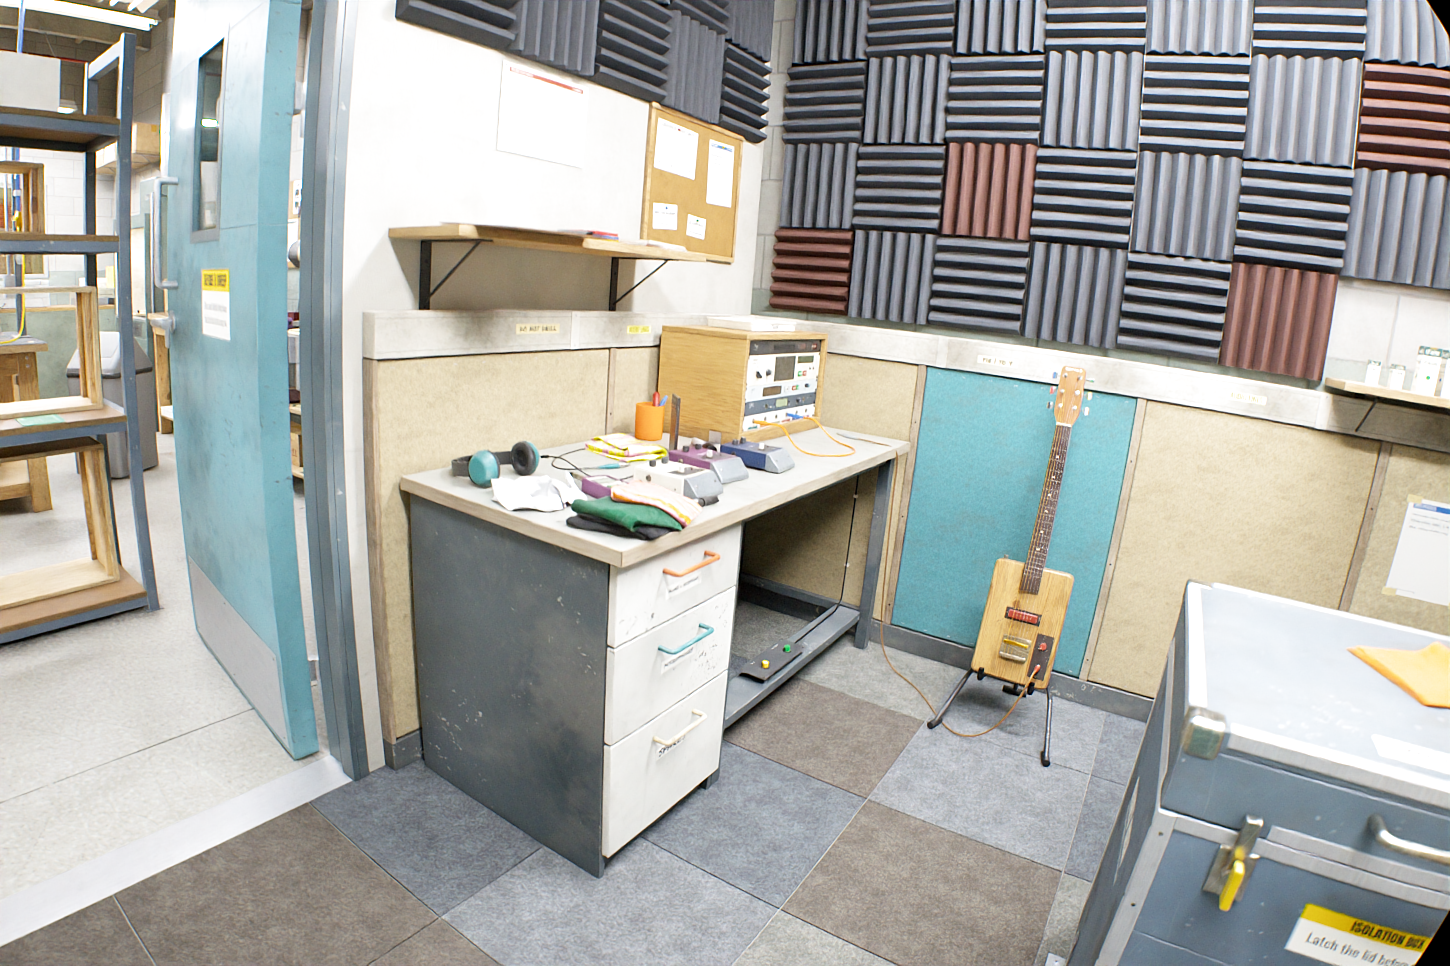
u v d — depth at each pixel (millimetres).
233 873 1312
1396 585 1698
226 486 1738
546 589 1390
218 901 1235
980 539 2393
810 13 2412
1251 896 695
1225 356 1894
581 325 1991
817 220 2536
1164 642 2095
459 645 1582
